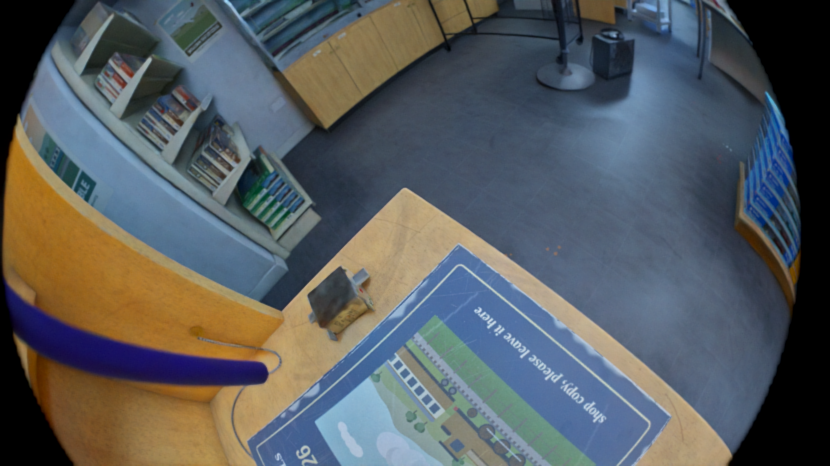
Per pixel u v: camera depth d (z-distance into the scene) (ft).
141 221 2.660
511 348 0.499
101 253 0.378
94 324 0.396
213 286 0.694
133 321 0.507
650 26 4.290
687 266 1.999
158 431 0.513
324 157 6.540
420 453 0.448
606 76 3.908
